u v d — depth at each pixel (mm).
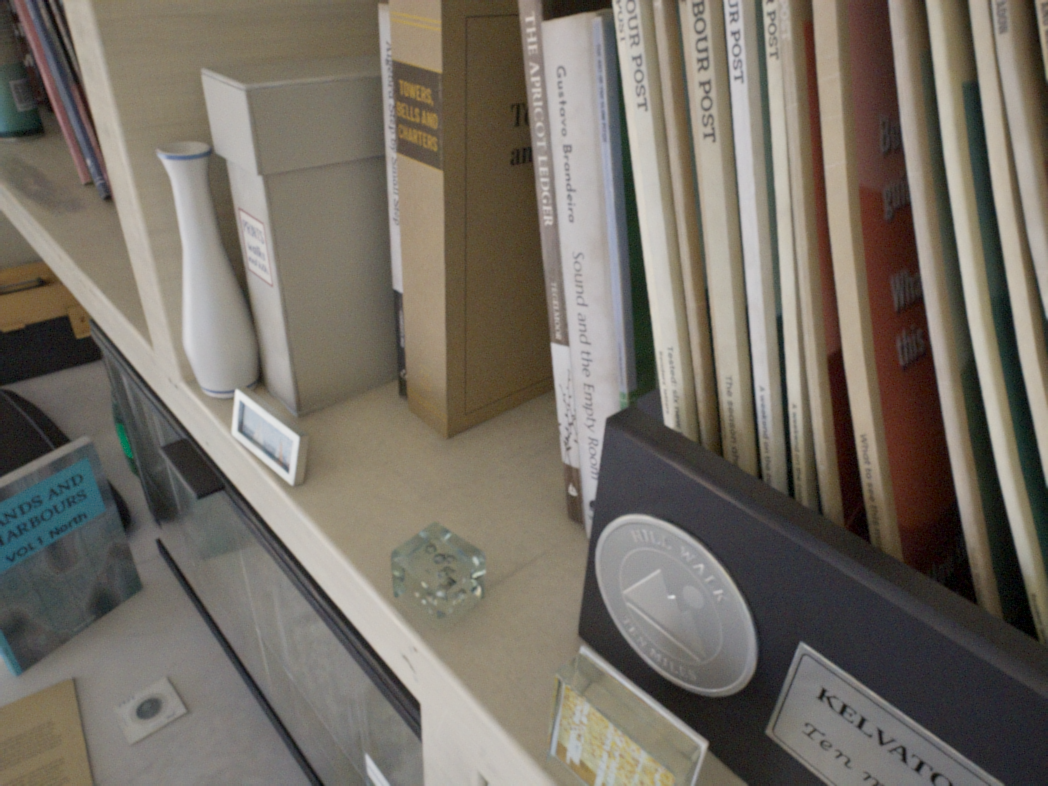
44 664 716
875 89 207
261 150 354
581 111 275
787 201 220
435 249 375
